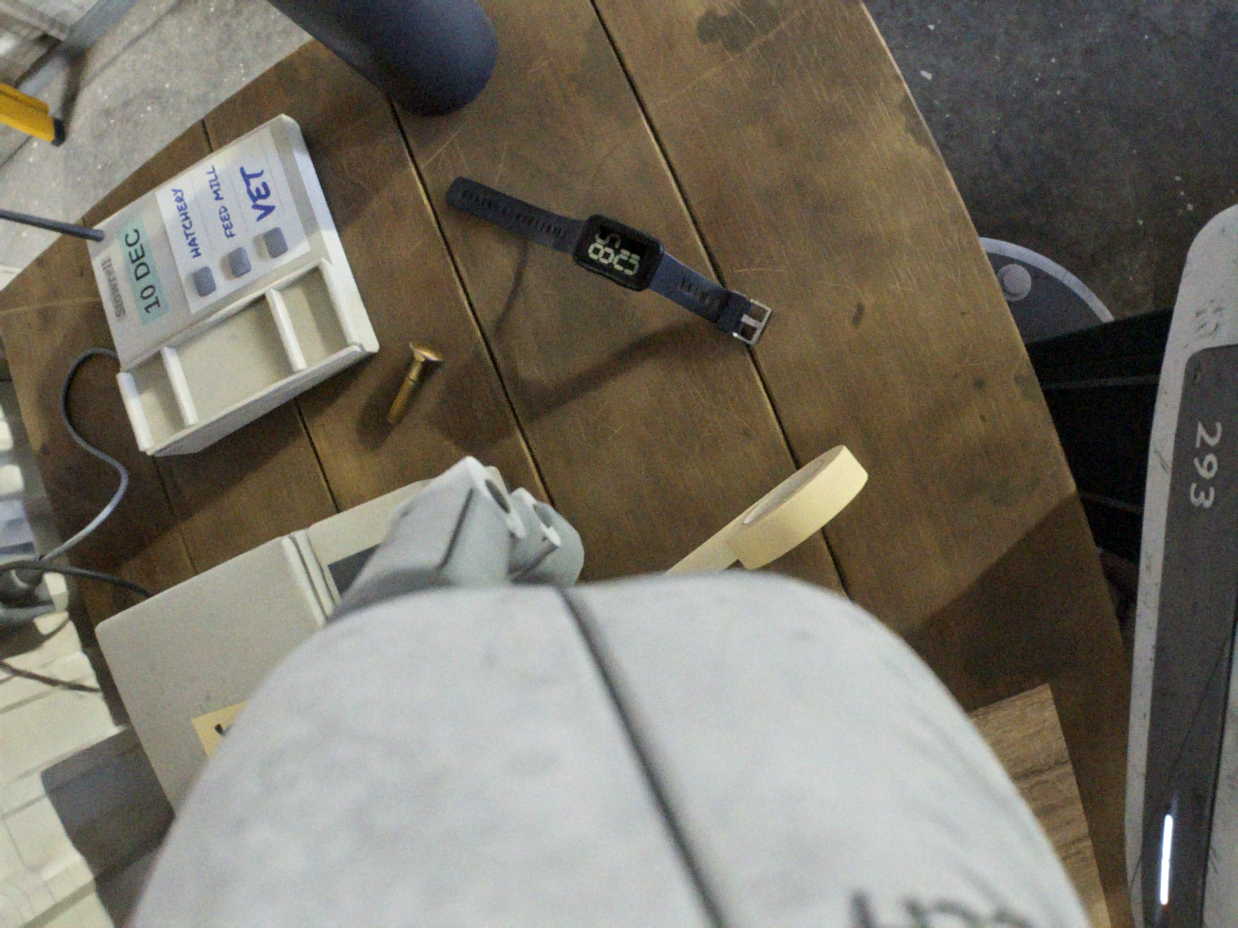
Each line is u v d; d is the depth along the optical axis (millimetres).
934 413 360
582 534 407
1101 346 542
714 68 367
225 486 459
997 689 365
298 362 397
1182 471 159
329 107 418
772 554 313
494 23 391
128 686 318
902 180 352
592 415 399
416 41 322
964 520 361
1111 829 355
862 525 373
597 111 383
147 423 414
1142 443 485
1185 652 153
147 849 501
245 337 407
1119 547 531
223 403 409
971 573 363
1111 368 528
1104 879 358
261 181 403
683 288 359
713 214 375
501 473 414
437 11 317
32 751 450
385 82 352
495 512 90
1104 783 355
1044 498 351
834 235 363
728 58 365
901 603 372
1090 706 354
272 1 267
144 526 480
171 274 410
